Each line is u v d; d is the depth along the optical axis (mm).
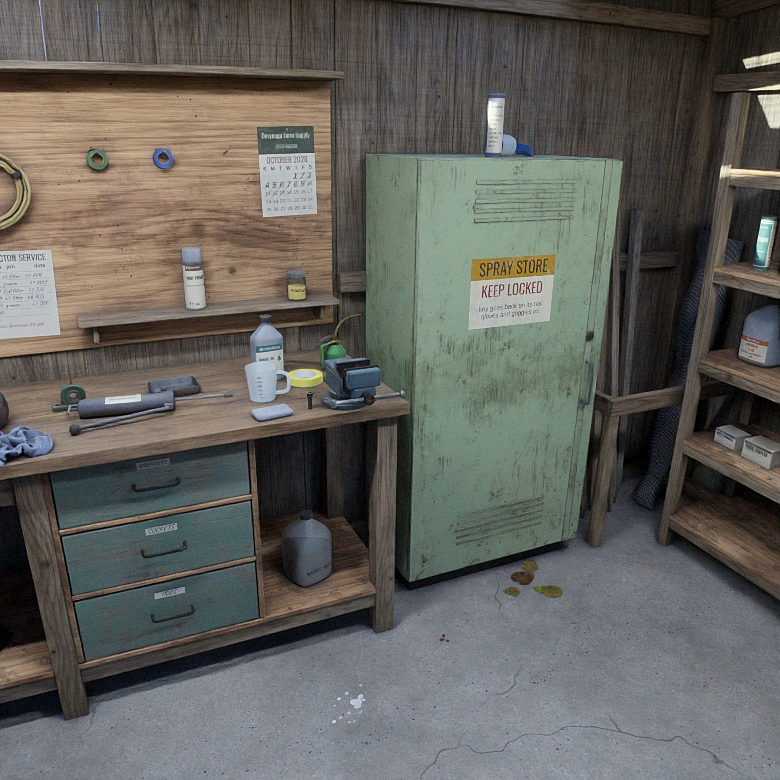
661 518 3215
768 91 2743
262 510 2788
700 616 2548
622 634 2455
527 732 2041
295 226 2447
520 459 2631
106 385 2243
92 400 1971
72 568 1905
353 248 2580
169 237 2282
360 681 2232
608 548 2976
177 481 1920
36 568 1854
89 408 1959
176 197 2249
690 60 2934
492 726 2062
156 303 2335
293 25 2234
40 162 2052
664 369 3396
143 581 2008
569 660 2331
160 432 1897
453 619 2529
